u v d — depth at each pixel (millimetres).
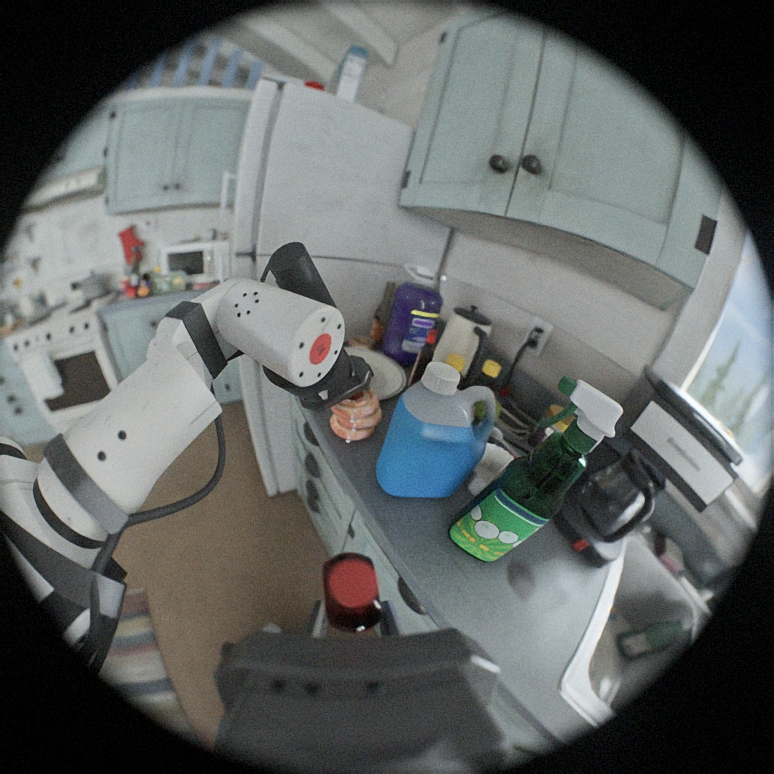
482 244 690
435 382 250
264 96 236
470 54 190
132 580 505
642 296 322
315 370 178
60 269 588
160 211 924
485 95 243
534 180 267
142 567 579
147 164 557
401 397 297
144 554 632
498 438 516
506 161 290
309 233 529
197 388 119
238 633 549
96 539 59
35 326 413
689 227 99
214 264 1124
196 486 1040
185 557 723
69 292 696
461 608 220
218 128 658
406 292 592
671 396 170
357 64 282
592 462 399
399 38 430
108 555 53
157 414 99
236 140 770
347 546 602
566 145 194
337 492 548
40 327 425
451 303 869
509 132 254
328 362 191
